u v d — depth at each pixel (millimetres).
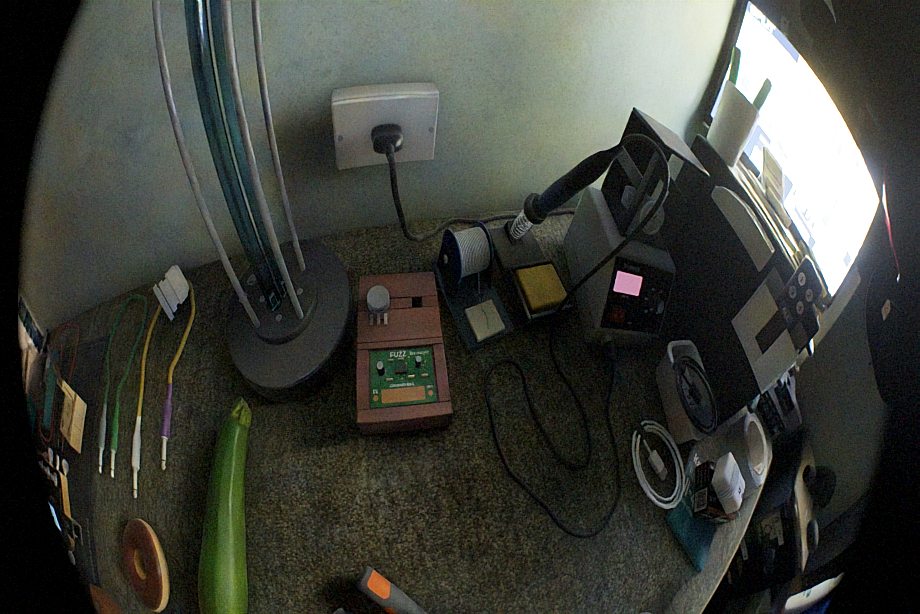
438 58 269
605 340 321
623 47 299
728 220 224
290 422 235
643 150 302
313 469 218
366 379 242
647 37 288
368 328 269
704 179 234
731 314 256
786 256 163
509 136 367
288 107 242
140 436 153
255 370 220
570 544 215
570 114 366
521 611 178
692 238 314
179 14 103
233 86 101
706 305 300
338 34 214
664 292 308
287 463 214
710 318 293
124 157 137
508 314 349
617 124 398
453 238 309
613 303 306
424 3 222
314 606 152
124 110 107
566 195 272
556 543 216
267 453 213
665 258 306
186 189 227
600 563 204
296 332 244
